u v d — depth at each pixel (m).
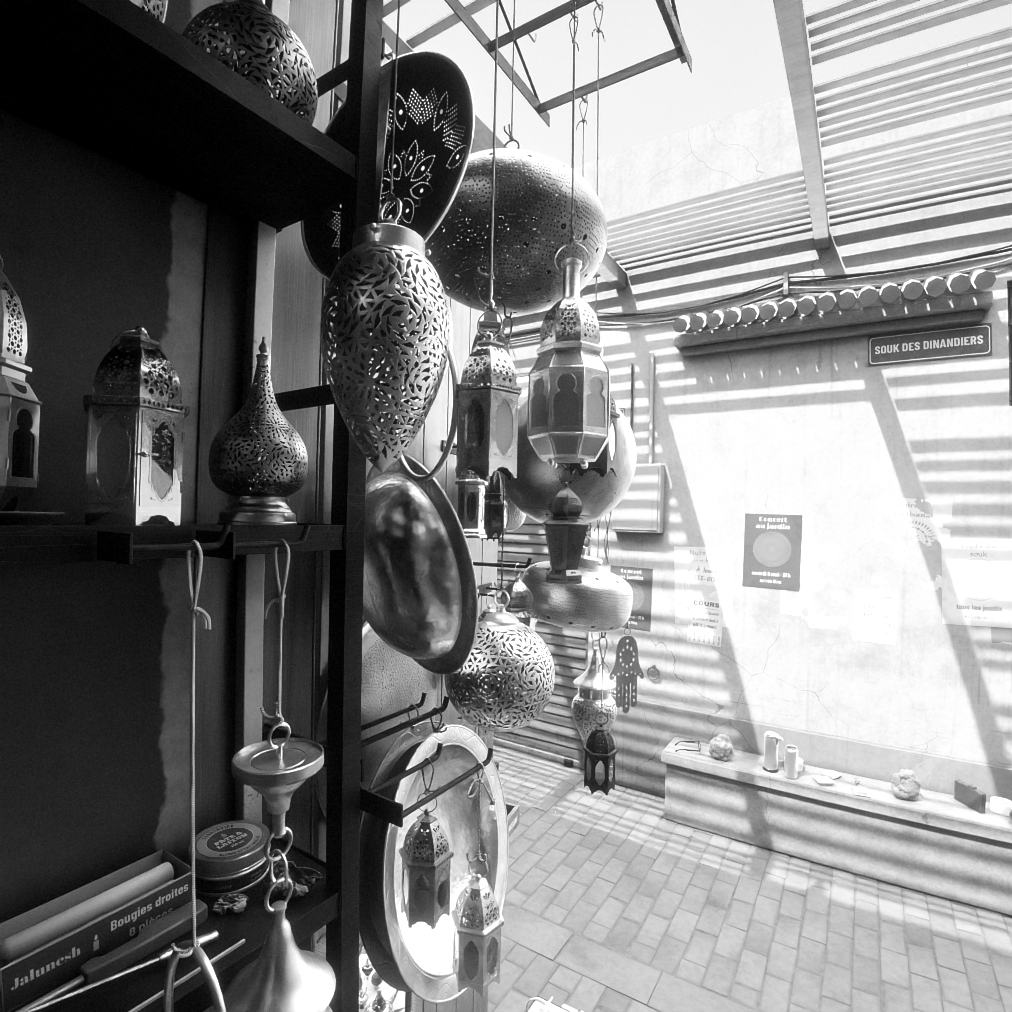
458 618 0.769
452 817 1.043
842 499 3.088
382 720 0.878
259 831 0.722
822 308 2.975
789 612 3.224
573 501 1.042
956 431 2.804
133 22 0.455
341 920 0.665
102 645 0.640
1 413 0.459
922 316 2.847
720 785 3.156
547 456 0.756
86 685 0.625
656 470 3.580
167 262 0.695
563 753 4.107
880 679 2.966
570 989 2.074
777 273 3.290
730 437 3.426
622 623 1.173
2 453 0.460
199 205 0.728
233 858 0.660
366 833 0.795
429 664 0.891
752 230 3.188
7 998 0.472
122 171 0.646
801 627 3.188
